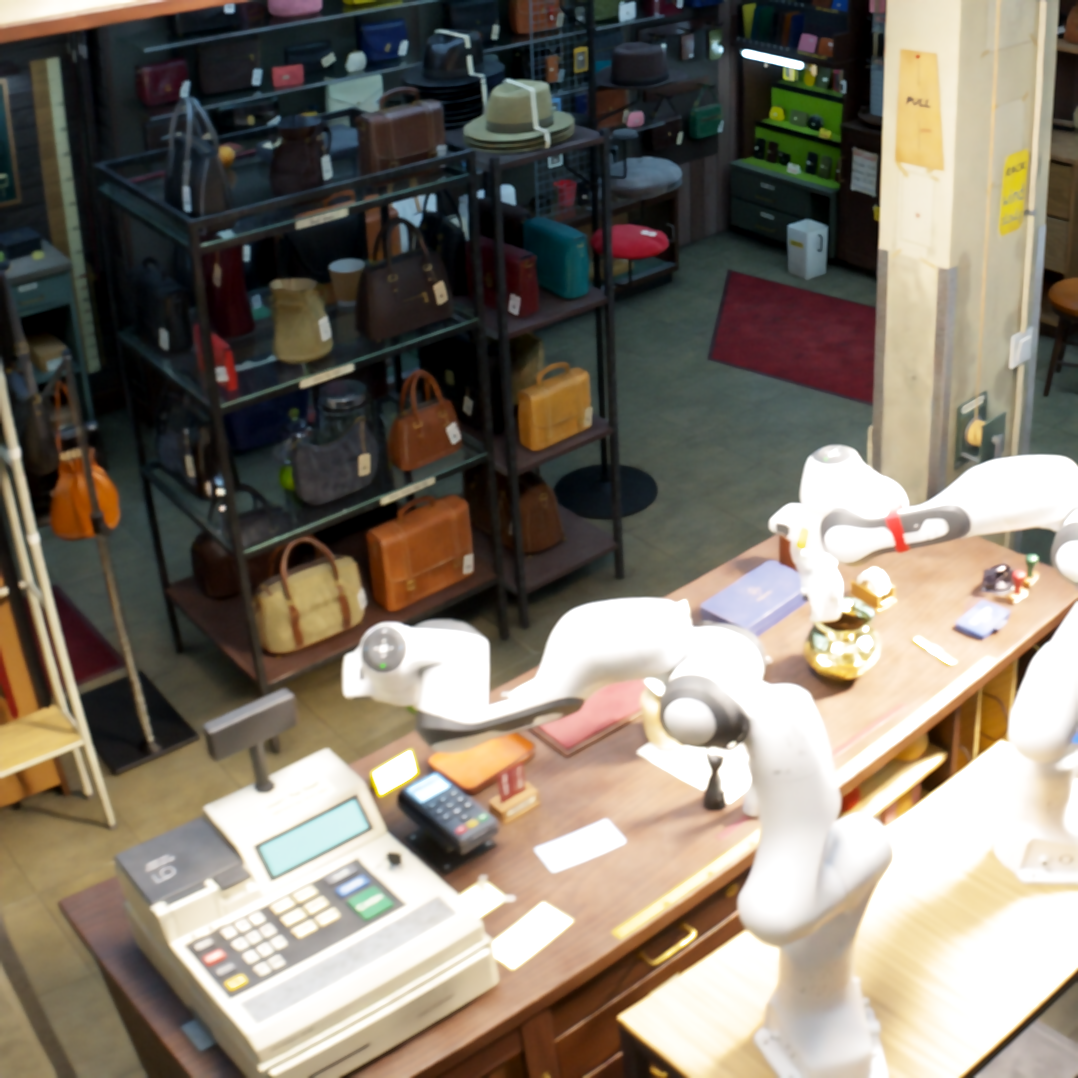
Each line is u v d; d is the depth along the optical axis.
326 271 4.061
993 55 3.188
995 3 3.157
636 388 5.893
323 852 1.910
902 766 2.679
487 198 4.529
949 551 3.116
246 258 5.368
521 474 4.422
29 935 2.758
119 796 3.316
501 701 2.557
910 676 2.677
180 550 4.513
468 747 1.851
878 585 2.888
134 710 3.648
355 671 1.964
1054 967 2.033
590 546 4.473
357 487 3.739
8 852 3.024
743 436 5.516
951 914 2.156
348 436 3.715
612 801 2.306
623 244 4.586
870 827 1.874
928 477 3.358
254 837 1.855
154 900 1.713
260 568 3.939
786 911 1.729
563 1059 1.969
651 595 4.453
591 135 4.162
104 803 3.165
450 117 4.174
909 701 2.601
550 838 2.207
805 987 1.822
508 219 4.385
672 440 5.469
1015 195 3.361
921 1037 1.897
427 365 4.415
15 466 2.909
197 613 3.802
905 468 3.405
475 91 4.187
